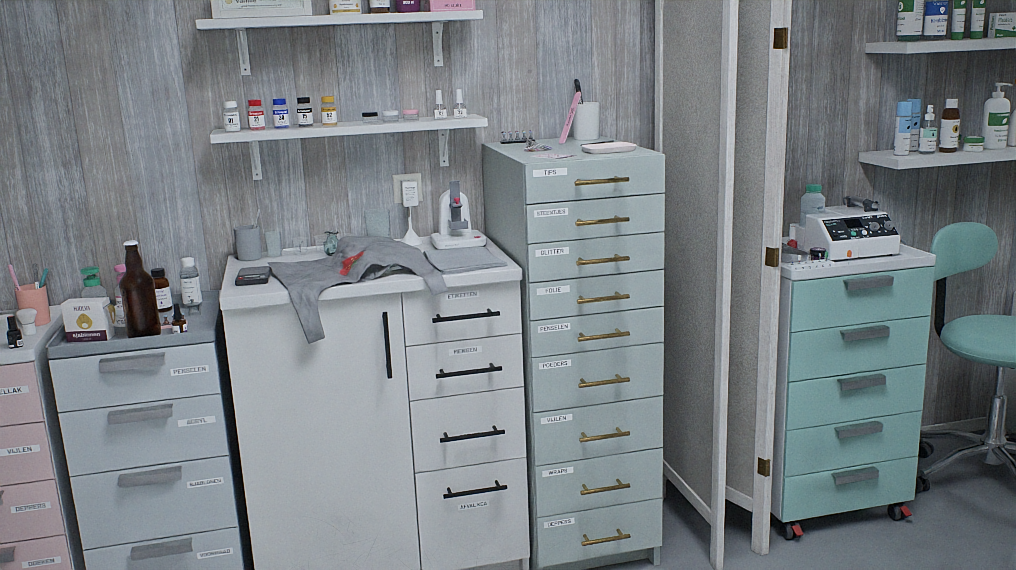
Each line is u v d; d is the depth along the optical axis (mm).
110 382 2109
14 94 2317
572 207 2232
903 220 3052
